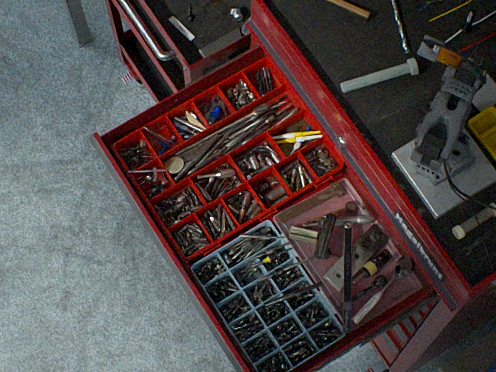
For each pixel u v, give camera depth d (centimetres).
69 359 271.8
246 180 190.6
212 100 199.3
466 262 174.9
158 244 184.6
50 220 285.1
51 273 279.9
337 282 184.2
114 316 275.8
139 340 273.5
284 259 187.9
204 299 187.0
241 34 218.6
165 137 195.2
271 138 193.5
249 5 221.0
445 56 171.6
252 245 188.4
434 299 188.0
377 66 187.6
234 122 196.4
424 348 214.8
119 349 272.7
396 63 187.8
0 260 281.2
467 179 178.1
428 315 199.4
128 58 276.9
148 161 195.1
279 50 193.7
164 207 192.5
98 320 275.4
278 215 188.4
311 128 197.9
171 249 183.9
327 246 184.9
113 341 273.4
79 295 277.8
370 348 272.2
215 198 193.3
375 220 191.8
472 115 184.2
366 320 185.4
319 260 189.3
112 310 276.3
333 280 184.2
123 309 276.4
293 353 181.0
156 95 275.4
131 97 297.4
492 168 178.7
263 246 188.7
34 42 304.0
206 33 218.8
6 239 283.3
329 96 183.4
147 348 272.8
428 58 171.6
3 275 279.8
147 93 297.8
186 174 194.1
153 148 196.8
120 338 273.7
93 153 291.7
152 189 192.5
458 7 191.5
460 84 164.7
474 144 180.3
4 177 289.5
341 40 189.4
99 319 275.5
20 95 298.1
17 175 289.7
